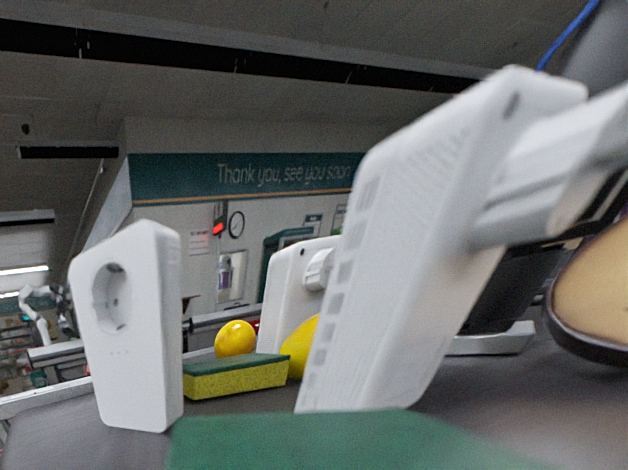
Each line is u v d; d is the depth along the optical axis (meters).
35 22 1.491
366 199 0.099
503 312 0.200
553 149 0.073
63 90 2.209
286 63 2.068
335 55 2.076
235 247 3.685
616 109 0.066
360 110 3.231
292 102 2.867
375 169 0.093
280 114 3.013
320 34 2.176
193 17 1.868
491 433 0.114
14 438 0.242
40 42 1.556
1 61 1.901
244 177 3.277
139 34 1.614
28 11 1.442
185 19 1.870
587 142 0.069
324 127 3.360
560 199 0.075
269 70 2.065
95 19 1.556
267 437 0.088
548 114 0.080
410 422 0.082
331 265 0.228
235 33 1.816
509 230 0.085
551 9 2.376
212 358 0.437
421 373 0.131
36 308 9.389
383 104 3.204
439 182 0.081
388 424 0.083
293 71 2.125
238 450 0.083
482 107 0.071
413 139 0.084
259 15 1.941
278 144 3.253
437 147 0.080
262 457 0.076
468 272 0.104
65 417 0.274
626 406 0.114
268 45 1.895
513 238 0.087
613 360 0.133
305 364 0.213
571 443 0.099
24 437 0.236
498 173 0.081
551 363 0.170
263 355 0.233
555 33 2.654
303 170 3.511
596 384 0.135
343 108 3.126
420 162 0.084
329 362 0.129
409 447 0.068
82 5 1.676
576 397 0.128
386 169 0.091
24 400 0.351
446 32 2.394
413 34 2.347
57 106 2.346
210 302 3.954
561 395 0.132
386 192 0.093
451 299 0.108
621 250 0.134
